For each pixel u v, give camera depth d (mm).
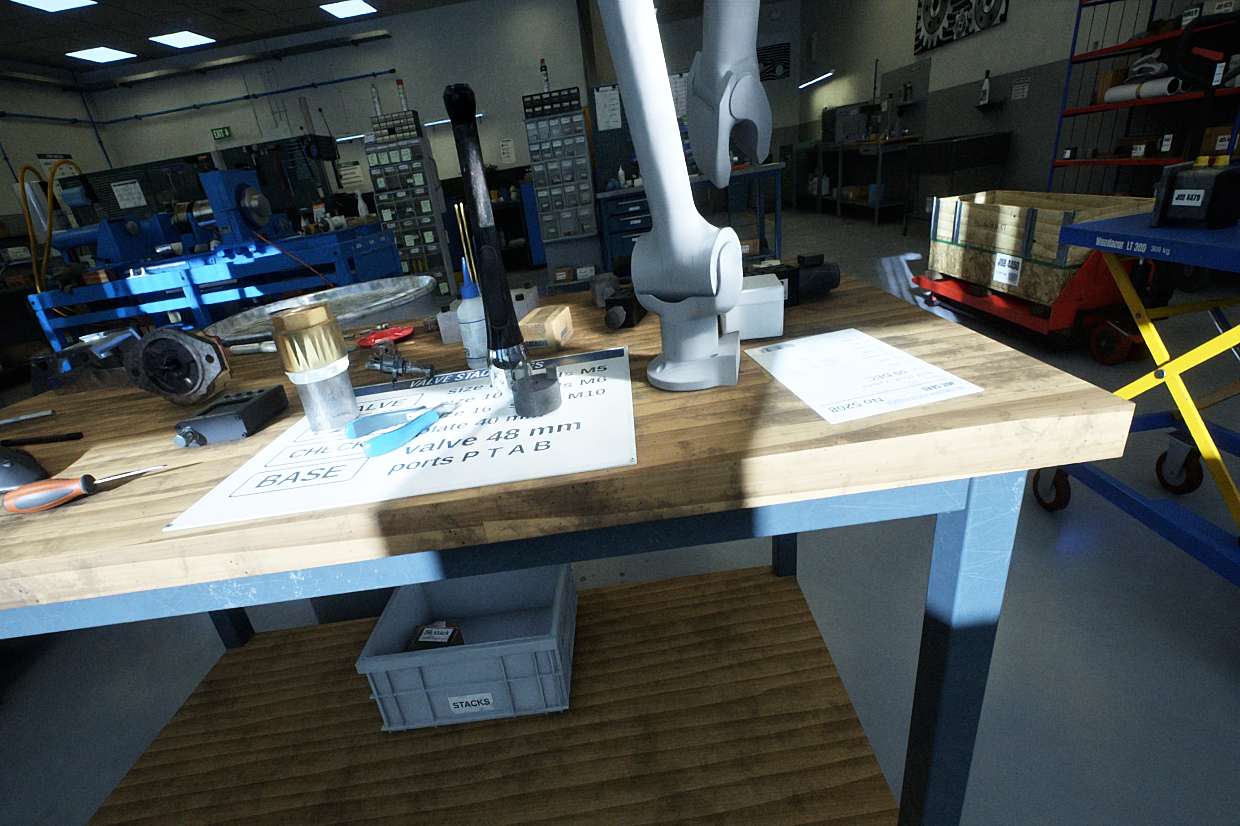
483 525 433
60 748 1429
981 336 563
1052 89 4602
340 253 2988
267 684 1206
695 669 1072
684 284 527
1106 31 4057
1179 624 1262
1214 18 1918
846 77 8508
